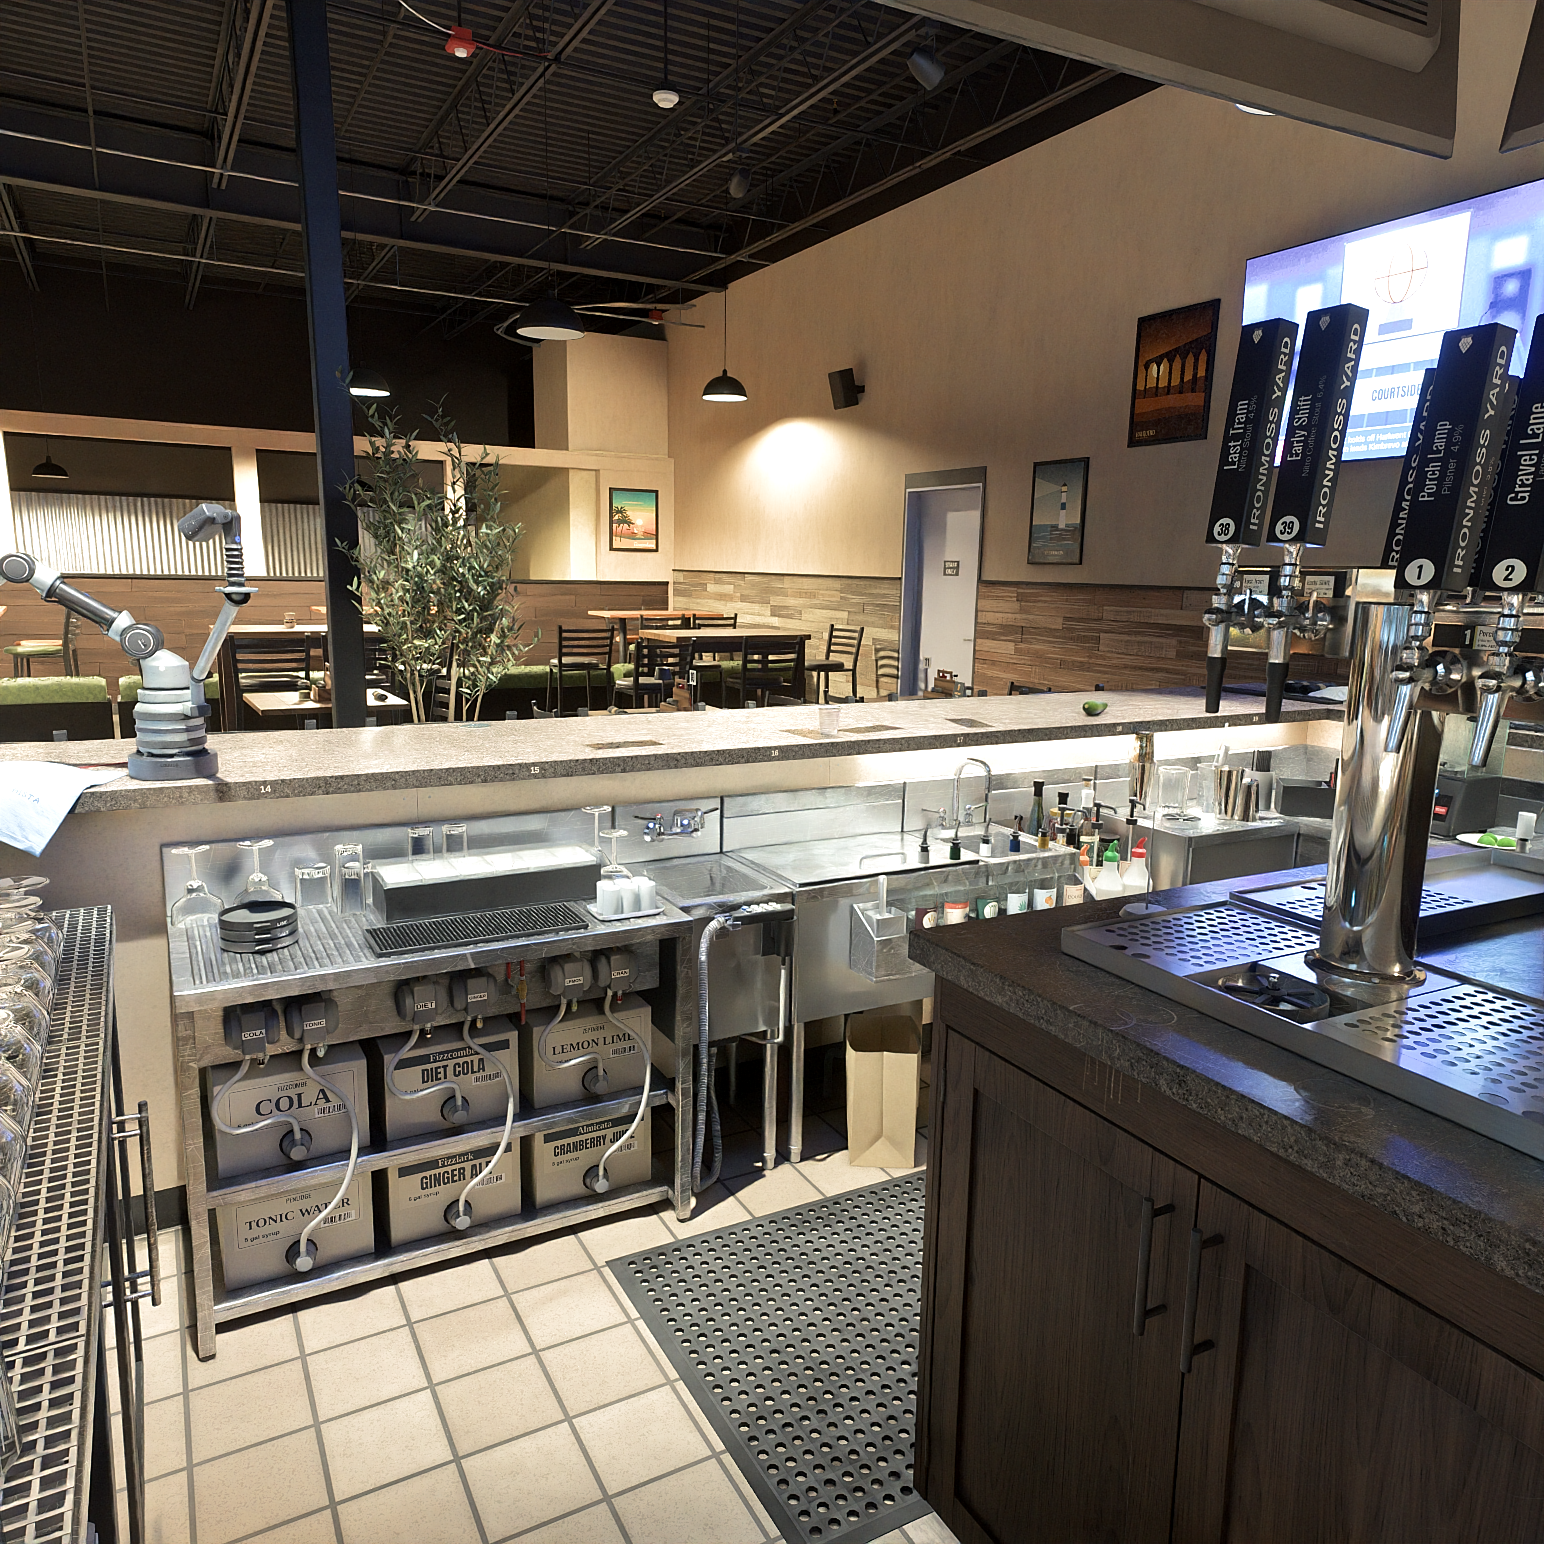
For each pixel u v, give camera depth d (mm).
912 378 9156
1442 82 2255
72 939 1841
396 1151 2469
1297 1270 1197
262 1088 2355
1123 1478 1459
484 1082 2582
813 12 7070
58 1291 972
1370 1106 1185
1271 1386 1248
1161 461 7026
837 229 9942
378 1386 2224
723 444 12124
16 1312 950
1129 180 7103
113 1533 1208
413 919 2562
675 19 7318
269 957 2327
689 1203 2767
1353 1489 1172
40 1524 749
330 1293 2496
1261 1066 1272
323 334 4608
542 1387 2224
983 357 8392
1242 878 2040
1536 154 5133
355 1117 2386
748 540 11792
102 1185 1174
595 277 13755
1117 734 3780
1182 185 6762
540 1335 2369
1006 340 8164
